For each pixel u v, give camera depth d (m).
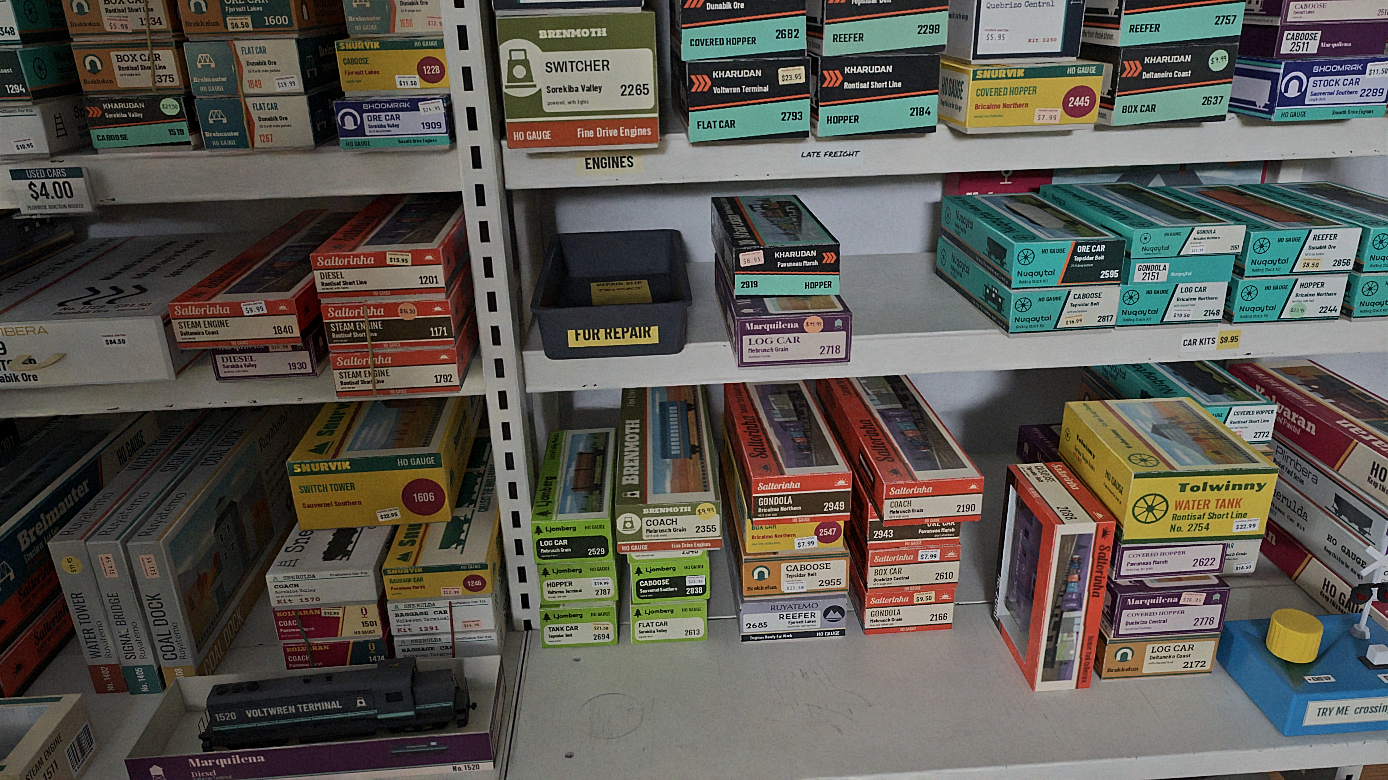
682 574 0.816
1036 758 0.703
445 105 0.689
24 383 0.753
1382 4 0.699
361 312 0.690
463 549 0.793
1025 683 0.777
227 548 0.854
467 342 0.756
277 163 0.735
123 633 0.771
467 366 0.750
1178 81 0.708
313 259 0.676
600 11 0.653
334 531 0.825
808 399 0.885
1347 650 0.742
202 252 0.921
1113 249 0.770
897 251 1.074
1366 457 0.795
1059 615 0.741
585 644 0.835
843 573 0.815
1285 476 0.900
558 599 0.824
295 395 0.805
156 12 0.694
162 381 0.794
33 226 0.922
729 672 0.800
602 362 0.811
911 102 0.701
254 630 0.871
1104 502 0.741
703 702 0.767
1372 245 0.782
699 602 0.825
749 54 0.681
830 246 0.760
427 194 0.864
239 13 0.690
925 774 0.694
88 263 0.893
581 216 1.038
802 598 0.820
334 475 0.807
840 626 0.829
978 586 0.903
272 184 0.740
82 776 0.712
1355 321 0.810
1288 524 0.898
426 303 0.691
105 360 0.750
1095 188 0.917
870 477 0.784
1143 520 0.707
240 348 0.742
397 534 0.817
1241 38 0.748
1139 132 0.765
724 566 0.946
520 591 0.847
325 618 0.786
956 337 0.821
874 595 0.825
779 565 0.807
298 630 0.789
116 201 0.736
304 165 0.736
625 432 0.847
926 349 0.824
